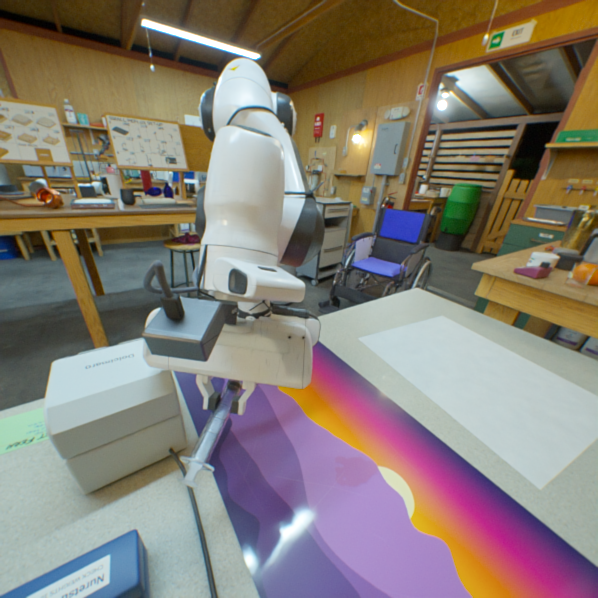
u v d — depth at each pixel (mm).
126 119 1670
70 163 1533
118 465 336
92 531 301
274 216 279
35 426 412
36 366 1591
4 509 315
